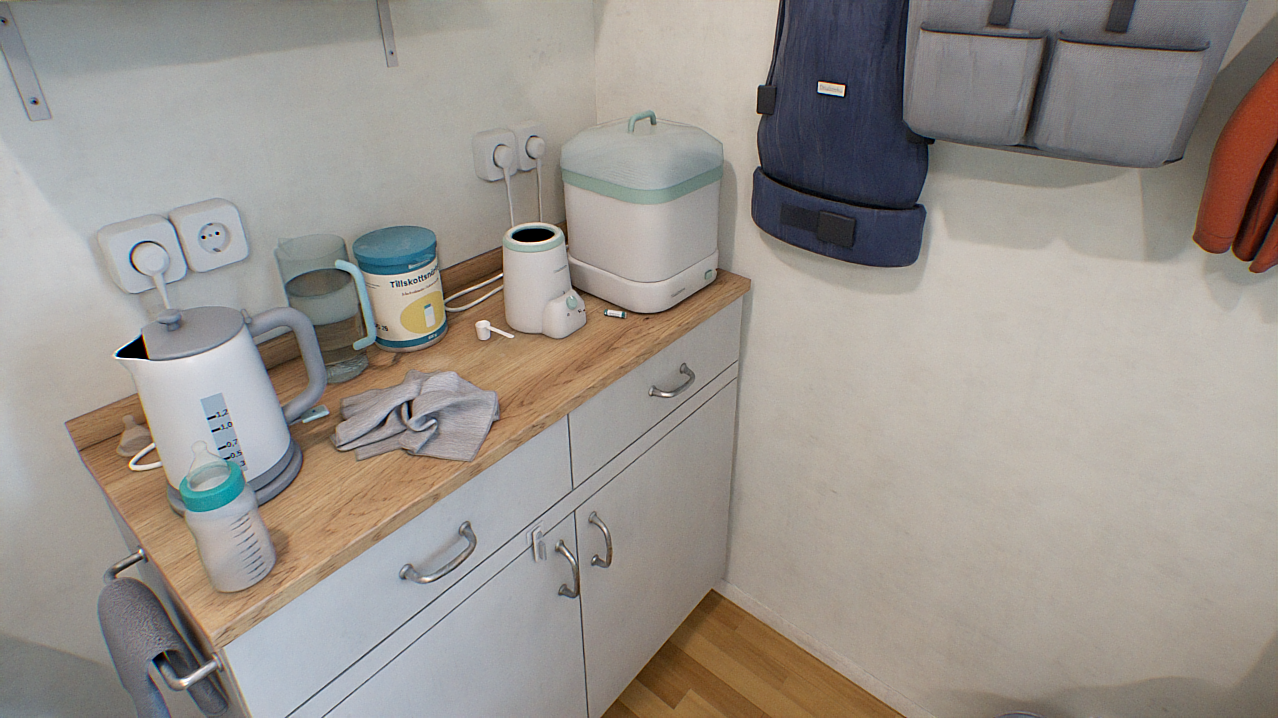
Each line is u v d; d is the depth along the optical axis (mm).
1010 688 1388
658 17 1371
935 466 1321
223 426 797
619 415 1202
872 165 1123
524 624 1153
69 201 867
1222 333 955
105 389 956
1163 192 943
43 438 916
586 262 1319
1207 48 746
